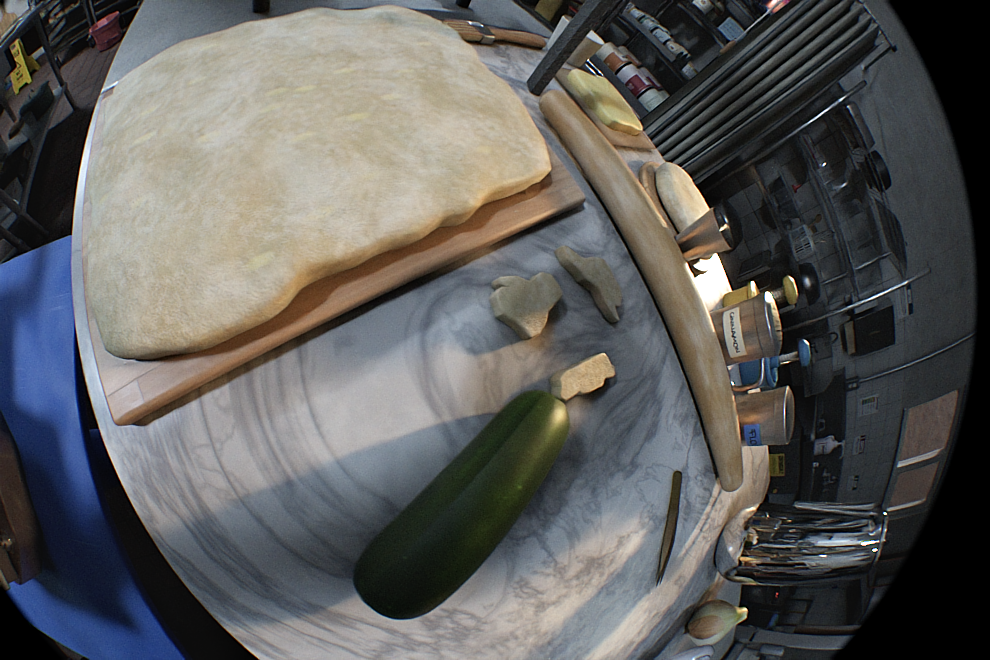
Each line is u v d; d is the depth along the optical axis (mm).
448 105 179
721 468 212
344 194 134
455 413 162
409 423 152
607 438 191
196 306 99
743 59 553
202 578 80
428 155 158
